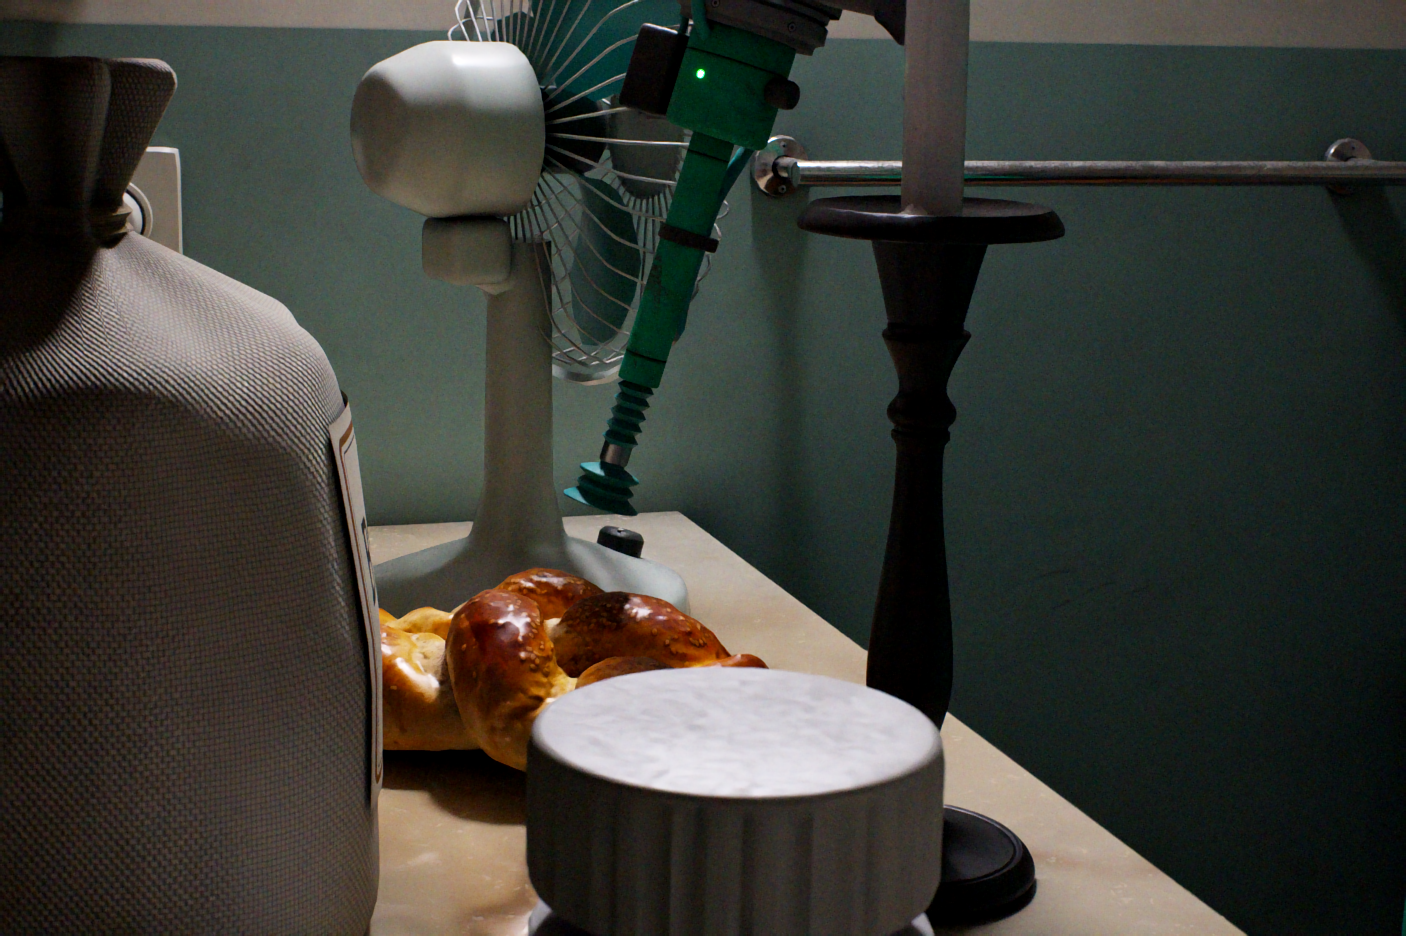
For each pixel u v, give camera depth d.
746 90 0.875
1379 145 1.499
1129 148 1.441
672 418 1.383
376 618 0.708
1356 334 1.525
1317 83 1.474
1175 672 1.538
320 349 0.702
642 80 0.900
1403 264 1.525
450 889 0.789
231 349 0.666
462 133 1.020
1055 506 1.480
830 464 1.423
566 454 1.366
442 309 1.323
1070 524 1.487
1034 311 1.445
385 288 1.309
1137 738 1.539
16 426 0.621
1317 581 1.558
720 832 0.180
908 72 0.748
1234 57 1.451
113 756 0.630
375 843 0.726
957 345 0.762
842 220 0.733
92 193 0.696
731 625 1.136
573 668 0.896
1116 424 1.482
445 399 1.335
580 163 1.087
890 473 1.437
